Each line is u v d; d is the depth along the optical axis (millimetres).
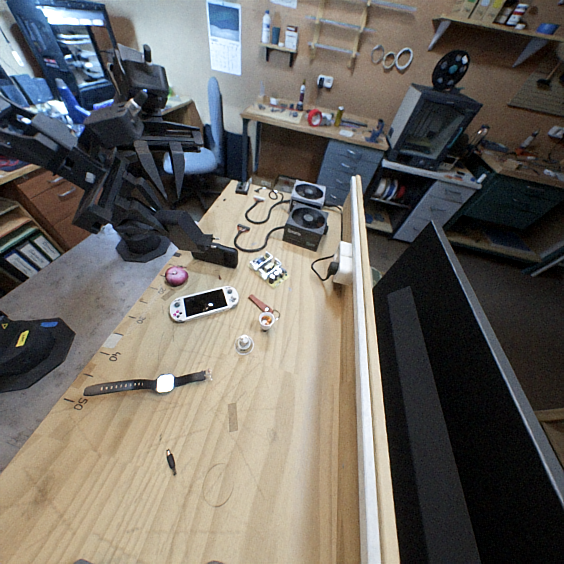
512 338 1695
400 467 457
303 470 396
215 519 344
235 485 371
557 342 1729
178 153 349
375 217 2321
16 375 552
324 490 382
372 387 357
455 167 1874
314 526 353
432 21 1534
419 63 1697
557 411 1162
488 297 1957
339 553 328
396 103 1905
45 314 669
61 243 1409
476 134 1939
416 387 494
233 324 562
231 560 320
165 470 372
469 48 1587
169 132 357
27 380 548
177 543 323
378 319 717
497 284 2091
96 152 252
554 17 1413
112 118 217
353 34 1662
